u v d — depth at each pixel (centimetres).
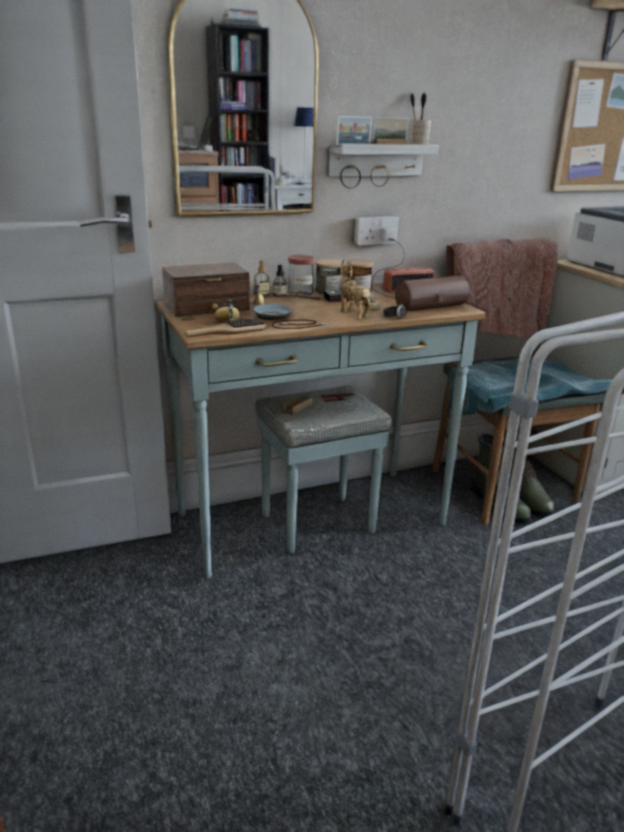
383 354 196.5
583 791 144.3
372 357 195.5
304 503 245.4
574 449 259.1
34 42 158.6
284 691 166.7
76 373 193.2
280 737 154.6
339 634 185.2
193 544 220.9
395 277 218.2
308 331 182.1
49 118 165.8
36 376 189.7
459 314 199.3
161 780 144.0
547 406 217.3
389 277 218.2
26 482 200.7
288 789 142.9
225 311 184.8
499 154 232.9
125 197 178.1
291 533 214.4
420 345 199.9
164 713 159.8
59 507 207.6
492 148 230.9
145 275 188.5
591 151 245.0
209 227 205.3
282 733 155.6
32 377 189.6
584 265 248.2
